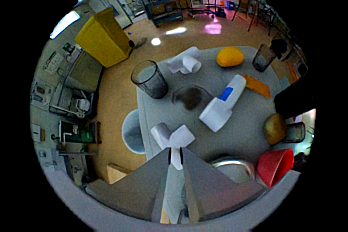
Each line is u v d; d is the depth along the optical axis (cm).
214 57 25.3
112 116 123.9
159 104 25.3
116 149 107.4
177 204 16.1
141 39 171.5
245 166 12.8
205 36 125.6
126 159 99.9
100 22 57.4
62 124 63.2
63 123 66.4
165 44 139.7
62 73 75.0
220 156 18.0
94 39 81.6
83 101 112.9
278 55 67.1
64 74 81.2
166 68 28.3
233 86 16.1
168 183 18.9
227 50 18.7
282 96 11.5
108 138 115.9
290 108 8.3
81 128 105.1
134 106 116.8
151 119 24.7
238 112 19.5
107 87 148.5
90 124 120.2
